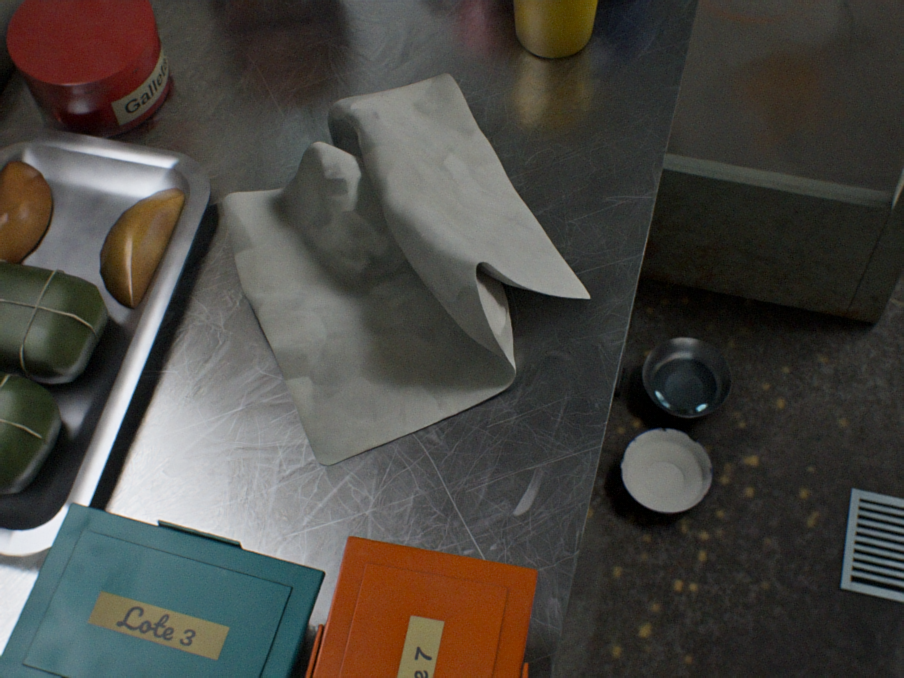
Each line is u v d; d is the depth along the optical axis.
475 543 0.956
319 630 0.855
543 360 1.029
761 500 1.887
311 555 0.955
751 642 1.786
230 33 1.204
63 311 0.998
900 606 1.806
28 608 0.866
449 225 1.005
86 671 0.843
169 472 0.990
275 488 0.982
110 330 1.048
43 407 0.969
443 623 0.852
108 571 0.876
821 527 1.865
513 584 0.866
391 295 1.039
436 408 1.007
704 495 1.850
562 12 1.121
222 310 1.059
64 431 1.005
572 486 0.976
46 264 1.080
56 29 1.114
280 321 1.023
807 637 1.788
